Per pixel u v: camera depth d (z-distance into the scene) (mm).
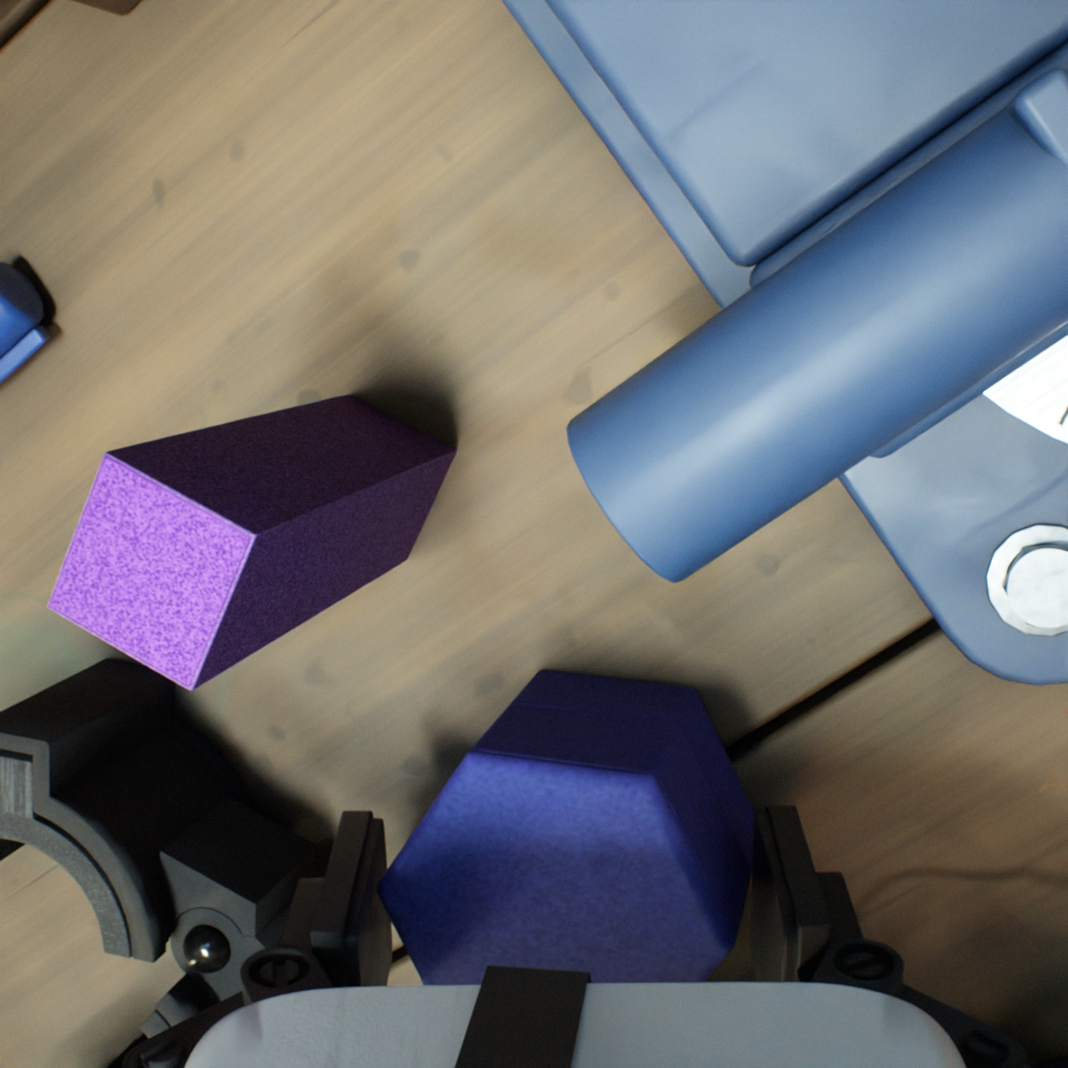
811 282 183
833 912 237
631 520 191
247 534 193
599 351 273
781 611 274
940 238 176
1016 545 250
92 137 289
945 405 205
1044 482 249
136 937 262
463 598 289
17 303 287
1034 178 171
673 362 192
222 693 305
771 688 277
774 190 205
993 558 252
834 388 181
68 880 323
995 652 256
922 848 276
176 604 197
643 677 283
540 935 237
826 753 277
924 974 280
